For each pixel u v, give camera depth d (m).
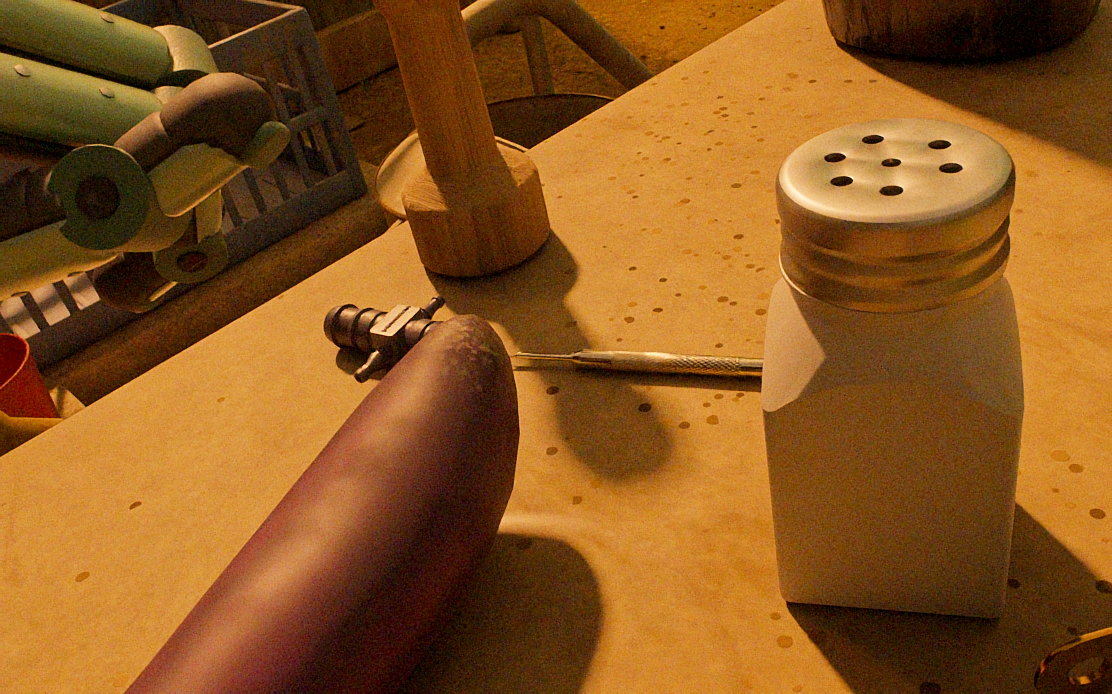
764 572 0.229
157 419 0.325
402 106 2.640
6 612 0.266
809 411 0.185
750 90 0.444
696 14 2.779
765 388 0.190
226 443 0.307
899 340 0.175
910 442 0.184
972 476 0.185
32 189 0.134
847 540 0.203
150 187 0.133
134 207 0.133
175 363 0.350
